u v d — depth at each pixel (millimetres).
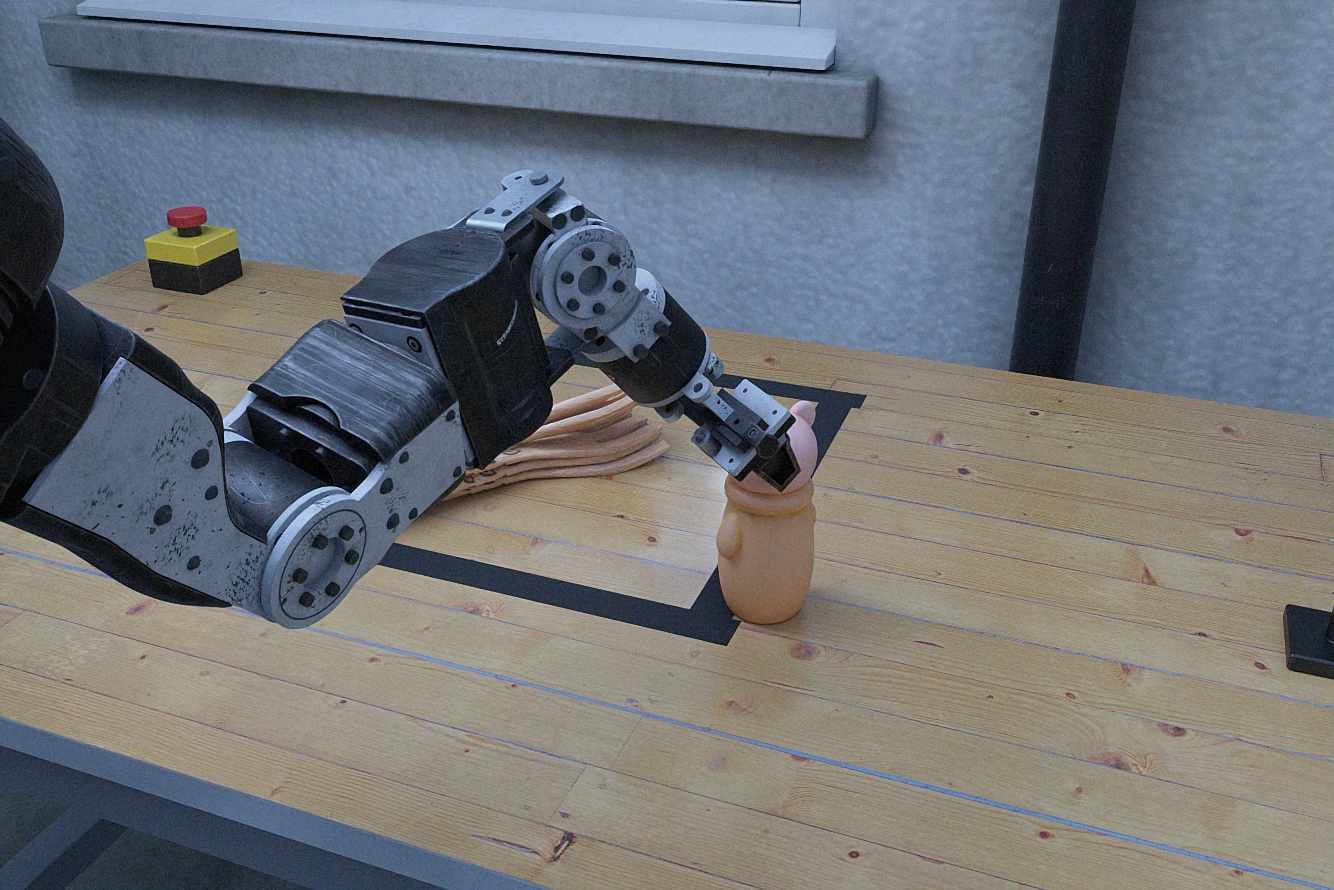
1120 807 666
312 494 487
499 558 881
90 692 749
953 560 880
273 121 1633
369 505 510
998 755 701
